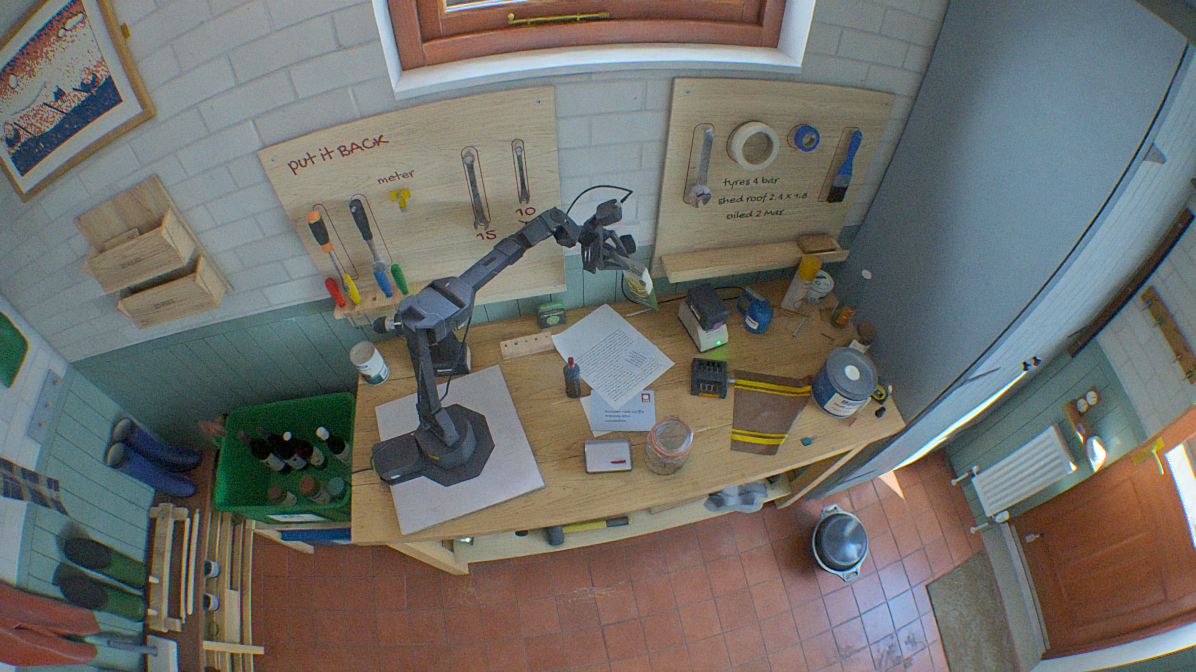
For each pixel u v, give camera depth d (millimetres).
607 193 1018
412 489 982
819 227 1215
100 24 346
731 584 1618
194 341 1070
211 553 1372
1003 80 593
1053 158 533
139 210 682
